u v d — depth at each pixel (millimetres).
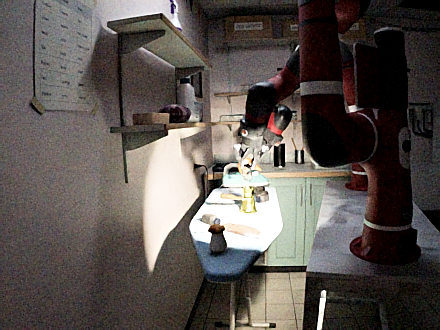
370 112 1355
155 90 1430
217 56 2947
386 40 710
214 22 2893
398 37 699
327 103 696
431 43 2650
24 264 569
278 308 2128
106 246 940
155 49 1268
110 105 984
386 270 712
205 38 2783
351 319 1904
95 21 856
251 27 2655
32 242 601
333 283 737
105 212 945
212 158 3097
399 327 1735
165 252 1540
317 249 881
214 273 840
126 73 1103
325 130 707
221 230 958
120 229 1047
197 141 2387
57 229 695
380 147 777
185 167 1999
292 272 2666
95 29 860
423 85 2736
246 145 1138
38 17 596
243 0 2436
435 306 1878
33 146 615
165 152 1584
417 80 2737
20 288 548
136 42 1014
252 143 1101
